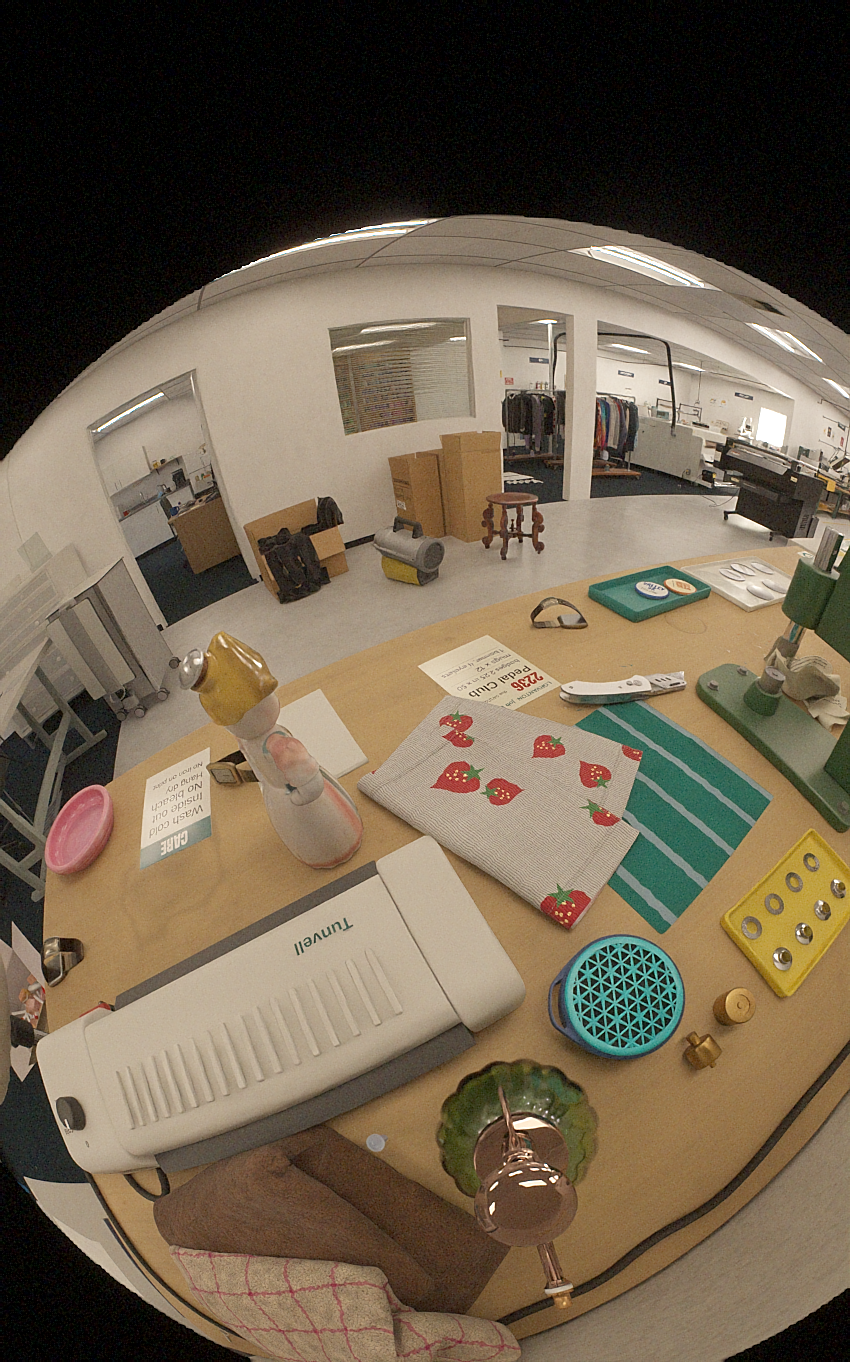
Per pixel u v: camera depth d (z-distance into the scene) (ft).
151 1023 0.593
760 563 2.293
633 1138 0.683
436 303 5.112
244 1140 0.574
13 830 4.986
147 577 12.646
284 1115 0.611
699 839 1.087
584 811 1.133
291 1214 0.493
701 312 5.352
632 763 1.240
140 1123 0.467
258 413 5.957
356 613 7.670
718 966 0.887
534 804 1.159
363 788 1.193
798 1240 0.313
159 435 11.635
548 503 12.110
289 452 7.225
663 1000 0.756
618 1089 0.750
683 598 1.808
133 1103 0.489
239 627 7.944
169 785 1.307
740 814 1.128
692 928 0.949
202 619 8.575
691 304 4.857
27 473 2.600
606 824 1.103
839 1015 0.762
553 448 17.587
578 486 12.039
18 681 3.502
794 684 1.340
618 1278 0.478
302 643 7.164
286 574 7.996
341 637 7.149
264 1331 0.231
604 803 1.154
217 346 3.716
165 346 2.682
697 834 1.096
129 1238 0.385
